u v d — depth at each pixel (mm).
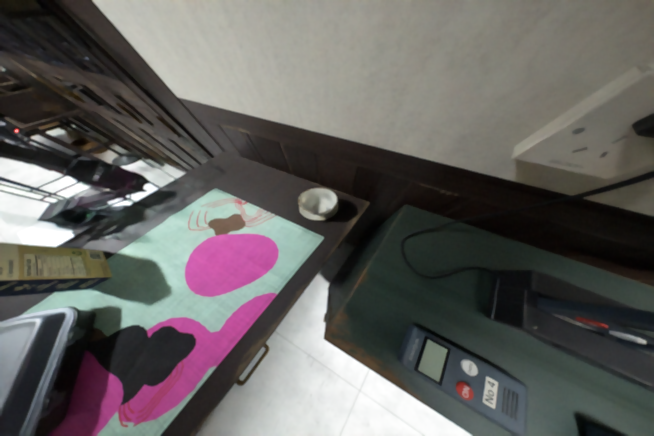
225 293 306
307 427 669
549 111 150
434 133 214
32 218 1328
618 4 99
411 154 259
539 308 191
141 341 268
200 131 550
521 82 143
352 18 155
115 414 222
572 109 140
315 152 368
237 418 688
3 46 675
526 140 172
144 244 369
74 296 310
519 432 155
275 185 468
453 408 177
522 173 209
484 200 274
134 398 230
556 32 115
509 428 157
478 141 199
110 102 719
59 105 1045
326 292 957
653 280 264
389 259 272
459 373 179
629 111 115
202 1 199
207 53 263
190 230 384
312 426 670
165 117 557
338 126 274
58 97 1162
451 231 298
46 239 569
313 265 334
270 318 283
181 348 261
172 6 221
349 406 699
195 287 314
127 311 293
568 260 263
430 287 246
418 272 255
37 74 843
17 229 1270
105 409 225
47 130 1882
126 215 420
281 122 330
